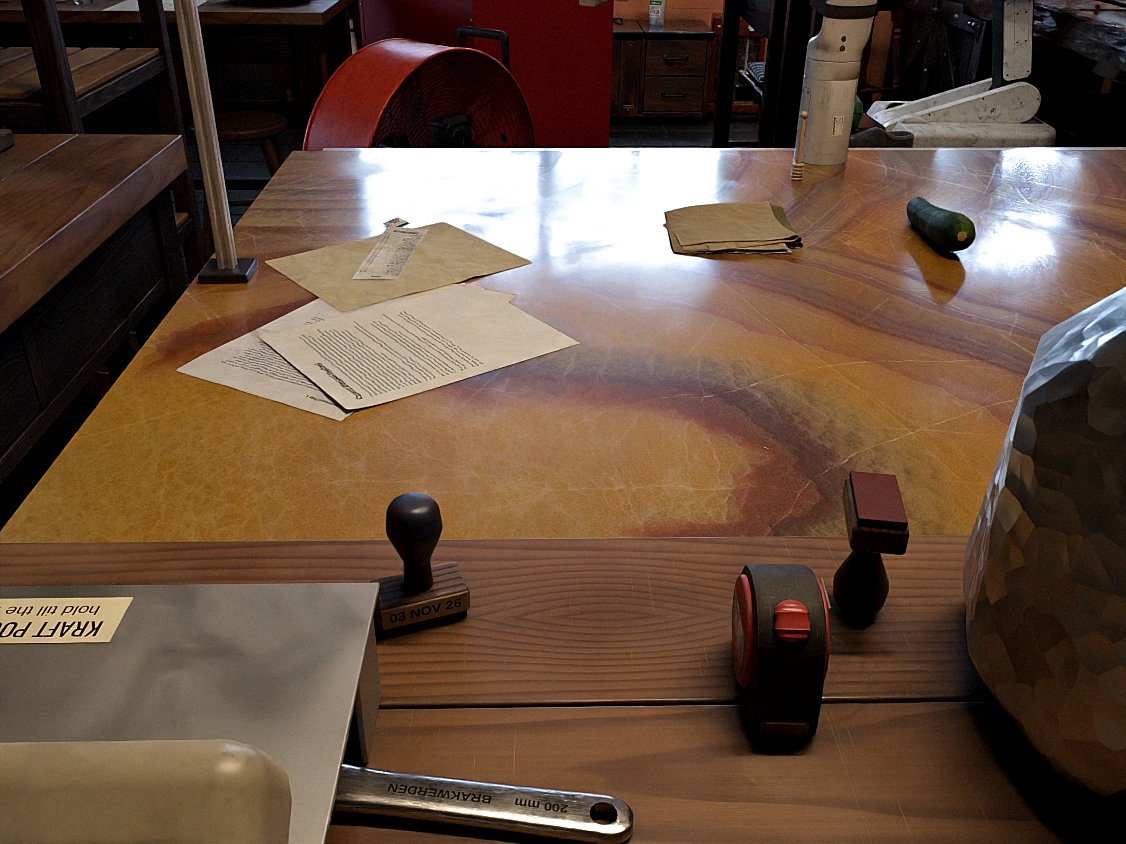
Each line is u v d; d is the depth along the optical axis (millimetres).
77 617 445
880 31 5237
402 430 928
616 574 580
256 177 3546
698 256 1346
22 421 1092
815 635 451
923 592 569
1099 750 402
